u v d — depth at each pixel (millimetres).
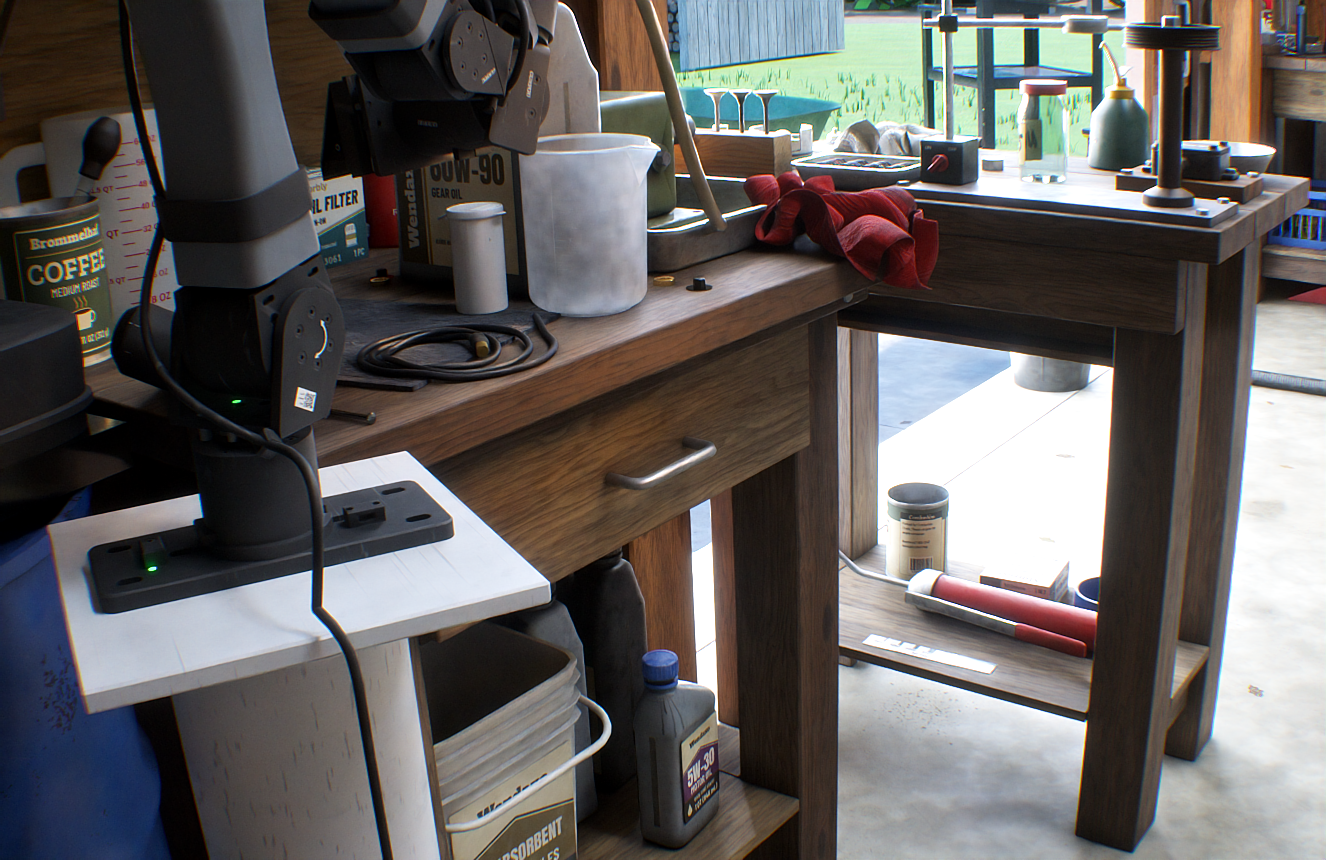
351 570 697
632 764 1677
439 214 1286
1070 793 1936
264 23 631
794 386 1429
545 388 1040
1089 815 1811
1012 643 1970
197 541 714
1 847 794
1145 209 1512
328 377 699
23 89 1233
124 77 1322
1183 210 1503
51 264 1082
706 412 1312
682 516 2010
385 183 1514
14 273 1080
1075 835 1837
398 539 717
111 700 585
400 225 1325
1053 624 1935
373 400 984
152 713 1310
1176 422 1587
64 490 891
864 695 2250
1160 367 1581
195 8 600
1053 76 5612
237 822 706
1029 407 3612
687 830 1542
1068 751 2043
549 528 1159
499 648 1443
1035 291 1614
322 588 624
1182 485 1643
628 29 1742
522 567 693
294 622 641
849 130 1904
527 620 1492
